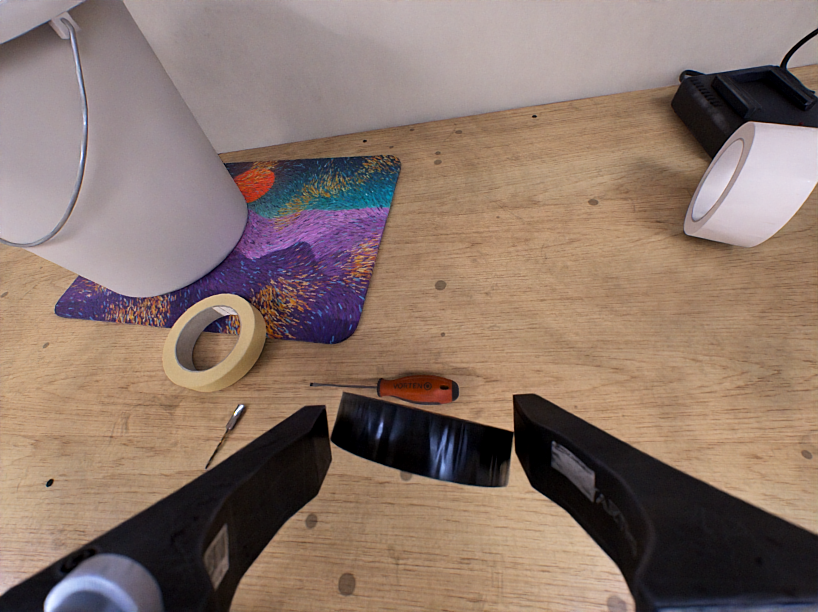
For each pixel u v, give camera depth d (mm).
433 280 377
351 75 513
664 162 412
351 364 338
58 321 449
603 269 346
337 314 370
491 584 229
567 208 399
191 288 433
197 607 56
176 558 66
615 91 520
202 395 349
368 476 279
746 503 68
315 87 530
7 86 227
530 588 224
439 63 494
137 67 297
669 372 282
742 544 59
